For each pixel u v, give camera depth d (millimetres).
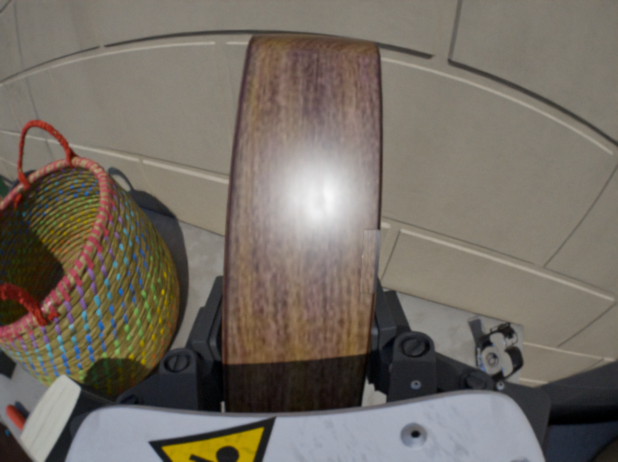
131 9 234
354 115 87
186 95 316
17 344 184
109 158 479
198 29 242
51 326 204
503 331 319
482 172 255
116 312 270
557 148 196
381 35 199
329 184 87
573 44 123
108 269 261
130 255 296
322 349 87
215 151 371
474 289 382
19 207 319
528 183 237
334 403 86
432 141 255
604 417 674
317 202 87
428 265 383
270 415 52
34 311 185
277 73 88
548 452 504
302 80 88
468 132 232
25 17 252
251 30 232
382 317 88
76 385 185
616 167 167
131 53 286
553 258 282
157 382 80
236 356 87
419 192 305
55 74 352
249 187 87
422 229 344
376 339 87
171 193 483
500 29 152
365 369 87
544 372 497
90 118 412
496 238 304
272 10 210
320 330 87
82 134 458
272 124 87
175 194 480
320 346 87
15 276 330
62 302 213
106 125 411
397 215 341
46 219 384
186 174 428
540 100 178
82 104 391
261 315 87
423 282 414
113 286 266
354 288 87
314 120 87
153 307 325
